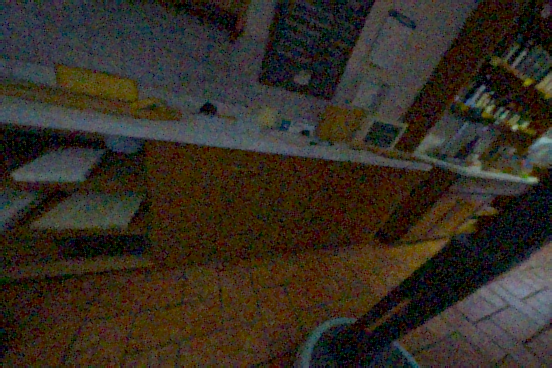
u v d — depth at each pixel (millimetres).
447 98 1256
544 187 294
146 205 905
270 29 917
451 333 984
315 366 593
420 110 1401
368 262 1352
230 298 906
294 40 967
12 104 452
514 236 317
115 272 904
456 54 1232
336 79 1151
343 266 1263
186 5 759
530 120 1771
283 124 1052
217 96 1024
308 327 860
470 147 1457
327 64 1084
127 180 678
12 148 694
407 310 445
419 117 1403
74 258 815
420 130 1389
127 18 763
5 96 504
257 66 998
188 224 771
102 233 704
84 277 854
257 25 904
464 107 1325
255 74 1017
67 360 611
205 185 687
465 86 1275
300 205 909
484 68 1307
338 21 976
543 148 1894
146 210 872
